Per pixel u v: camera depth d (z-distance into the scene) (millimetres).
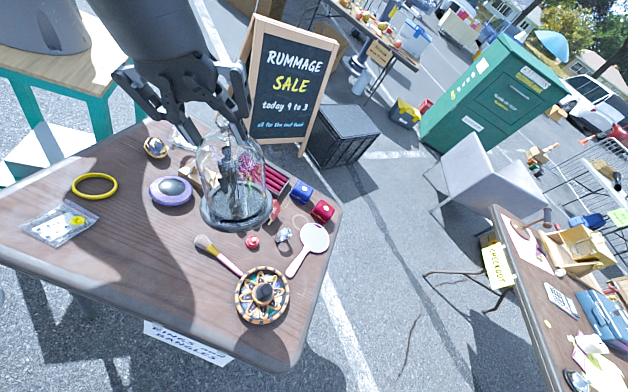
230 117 316
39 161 1076
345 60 4041
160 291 591
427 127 3707
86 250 576
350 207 2165
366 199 2338
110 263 581
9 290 1018
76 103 1558
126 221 641
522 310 1278
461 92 3351
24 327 983
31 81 737
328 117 2038
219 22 2883
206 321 597
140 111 1194
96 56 844
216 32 2737
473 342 1952
